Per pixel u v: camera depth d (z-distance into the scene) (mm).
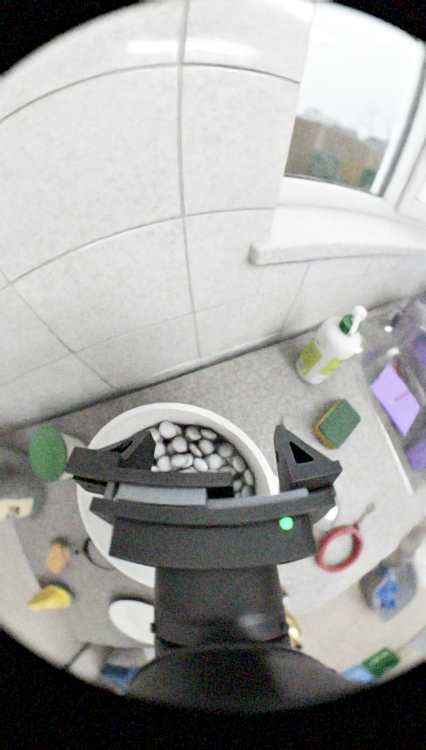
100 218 132
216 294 291
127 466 87
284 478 110
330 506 61
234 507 64
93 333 243
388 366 660
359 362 474
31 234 101
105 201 121
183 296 267
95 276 178
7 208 67
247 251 243
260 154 134
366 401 424
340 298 466
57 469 219
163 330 309
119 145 86
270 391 422
